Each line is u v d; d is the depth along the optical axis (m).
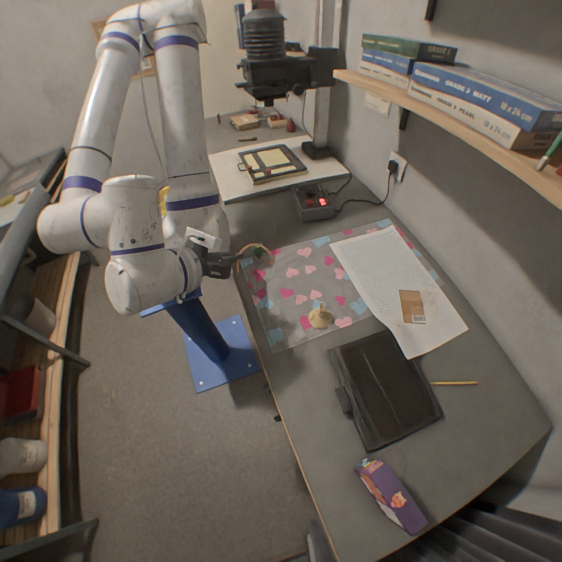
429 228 0.747
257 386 1.407
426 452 0.447
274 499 1.042
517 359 0.524
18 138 1.498
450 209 0.635
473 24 0.346
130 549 0.861
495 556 0.304
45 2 0.963
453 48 0.378
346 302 0.683
